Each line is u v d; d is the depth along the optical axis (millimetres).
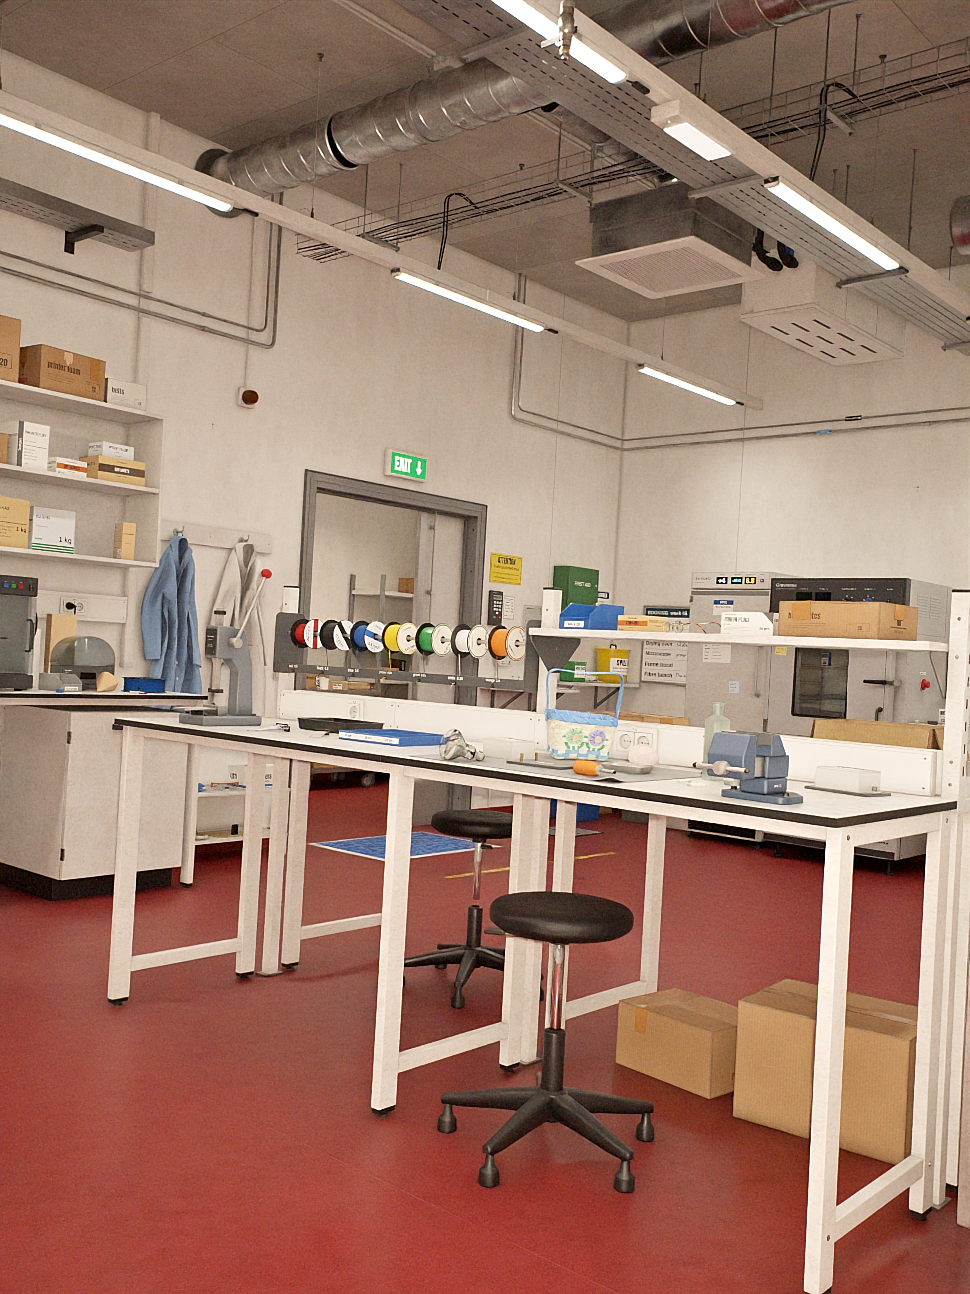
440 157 6469
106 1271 2223
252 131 6284
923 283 5647
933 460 7777
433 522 7971
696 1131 3031
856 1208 2343
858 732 3056
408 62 5457
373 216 7324
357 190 6998
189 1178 2615
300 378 6950
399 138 5522
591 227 7379
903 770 2737
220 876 5940
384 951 2997
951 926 2685
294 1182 2621
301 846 4327
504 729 3516
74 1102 3003
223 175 6284
